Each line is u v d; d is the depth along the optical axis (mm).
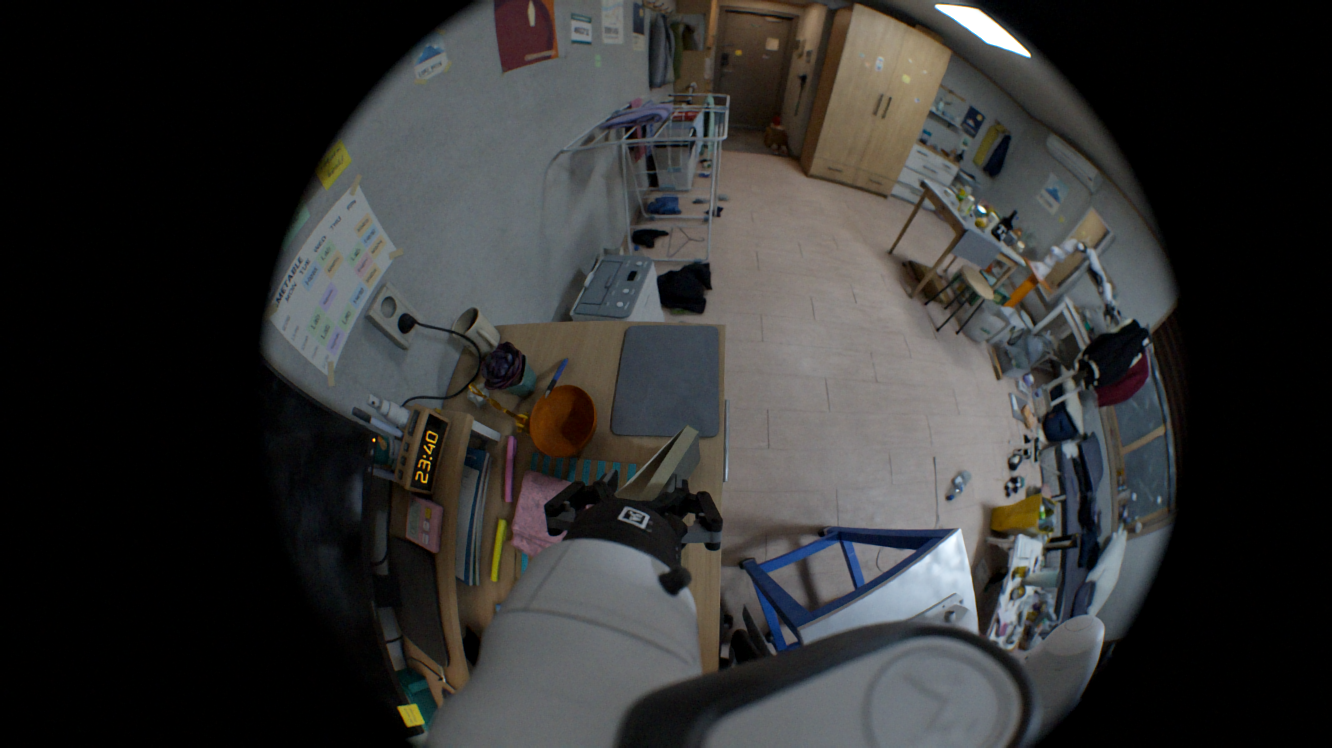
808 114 1967
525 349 492
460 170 308
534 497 370
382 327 229
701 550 383
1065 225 1047
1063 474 979
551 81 412
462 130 241
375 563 128
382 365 253
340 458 109
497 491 380
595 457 424
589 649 51
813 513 1097
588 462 417
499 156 410
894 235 2032
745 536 1046
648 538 129
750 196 2016
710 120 1082
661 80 1212
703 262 1618
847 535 822
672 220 1793
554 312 939
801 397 1304
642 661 55
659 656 60
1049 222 1274
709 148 1301
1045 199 1186
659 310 1146
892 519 1095
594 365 489
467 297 480
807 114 1969
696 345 515
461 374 457
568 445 414
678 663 62
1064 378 1196
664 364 495
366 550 115
